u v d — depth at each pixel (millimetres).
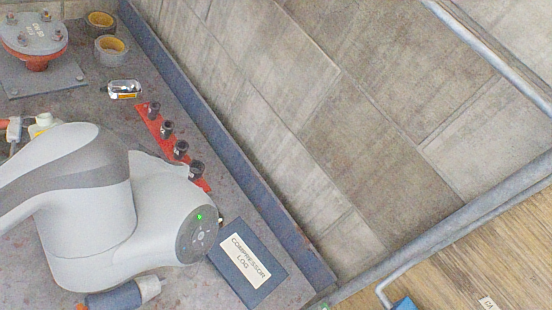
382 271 746
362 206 882
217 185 1114
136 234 392
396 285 847
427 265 772
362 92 797
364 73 775
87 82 1145
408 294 830
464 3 600
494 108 614
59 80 1109
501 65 552
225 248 987
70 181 323
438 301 777
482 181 663
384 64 736
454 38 628
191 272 928
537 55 549
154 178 440
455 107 660
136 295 790
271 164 1081
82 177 328
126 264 381
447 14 588
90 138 346
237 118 1134
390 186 809
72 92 1116
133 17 1321
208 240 425
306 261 1015
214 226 427
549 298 614
